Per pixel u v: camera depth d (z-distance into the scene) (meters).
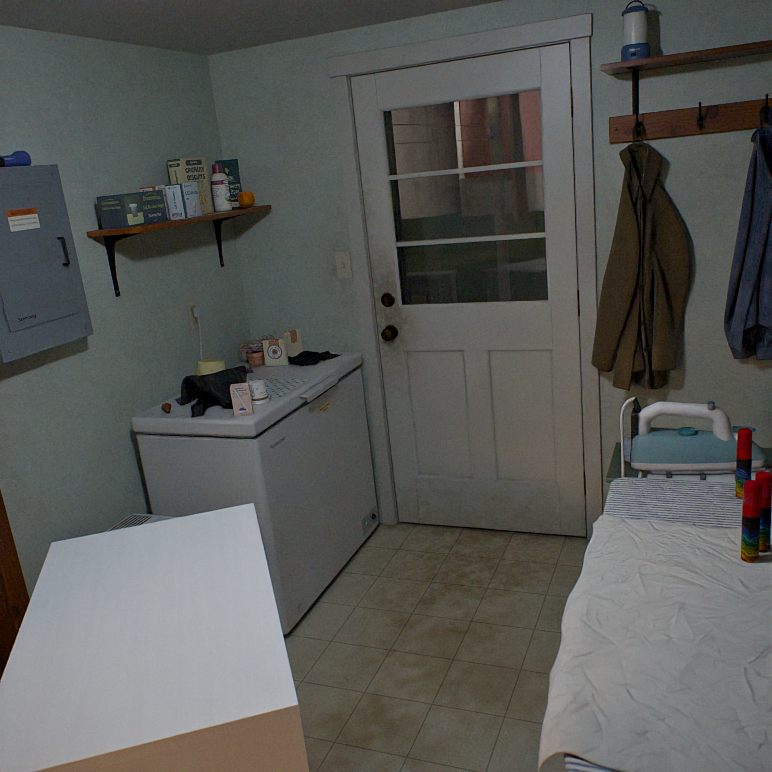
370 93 3.047
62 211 2.399
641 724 0.980
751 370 2.831
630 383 2.814
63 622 1.383
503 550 3.263
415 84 2.972
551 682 1.089
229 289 3.423
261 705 1.109
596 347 2.910
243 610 1.359
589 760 0.929
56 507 2.517
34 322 2.297
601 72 2.719
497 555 3.228
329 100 3.113
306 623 2.890
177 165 2.917
